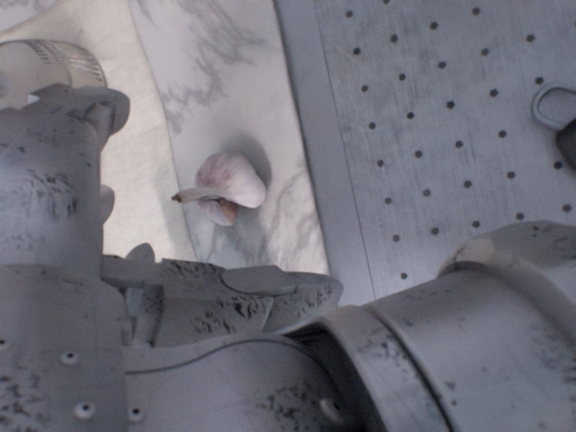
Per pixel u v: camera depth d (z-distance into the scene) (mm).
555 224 103
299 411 82
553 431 76
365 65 329
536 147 293
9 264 100
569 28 283
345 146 337
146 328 138
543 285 86
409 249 325
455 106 309
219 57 360
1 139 124
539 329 84
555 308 83
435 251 319
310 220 341
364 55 328
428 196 318
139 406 79
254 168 355
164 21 376
